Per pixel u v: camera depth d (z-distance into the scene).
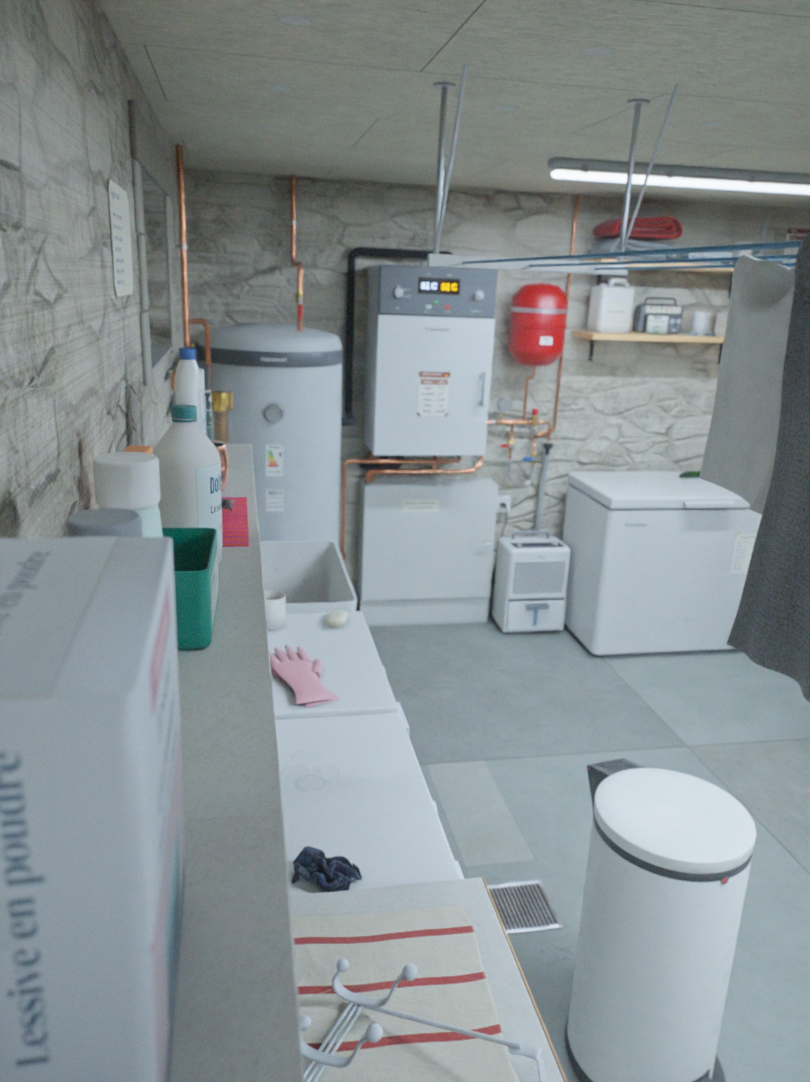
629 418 4.609
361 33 1.620
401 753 1.765
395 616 4.545
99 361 1.419
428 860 1.444
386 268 3.772
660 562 4.146
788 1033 2.157
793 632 0.861
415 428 4.019
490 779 3.183
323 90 2.122
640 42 1.606
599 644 4.222
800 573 0.843
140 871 0.362
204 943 0.557
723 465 1.297
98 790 0.346
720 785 3.215
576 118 2.335
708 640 4.338
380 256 4.105
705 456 1.351
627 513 4.031
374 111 2.354
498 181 3.804
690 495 4.095
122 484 0.710
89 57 1.393
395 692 3.823
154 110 2.496
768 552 0.904
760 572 0.916
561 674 4.074
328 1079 0.991
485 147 2.884
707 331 4.450
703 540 4.154
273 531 3.722
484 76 1.909
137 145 1.913
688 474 4.457
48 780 0.341
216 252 3.960
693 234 4.369
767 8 1.396
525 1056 0.976
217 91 2.193
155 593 0.441
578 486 4.381
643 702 3.833
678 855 1.732
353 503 4.456
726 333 1.286
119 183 1.716
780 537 0.876
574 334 4.366
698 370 4.601
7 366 0.855
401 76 1.942
